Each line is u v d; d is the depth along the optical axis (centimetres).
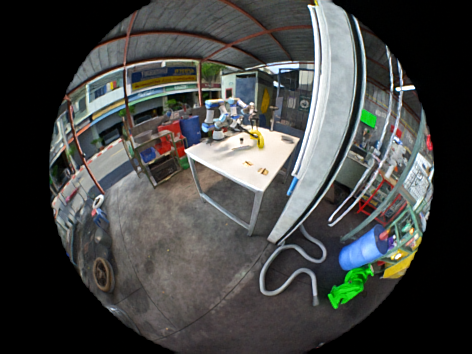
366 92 115.6
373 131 156.6
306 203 55.2
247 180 65.9
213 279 70.6
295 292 53.9
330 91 23.7
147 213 120.8
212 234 112.9
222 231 117.0
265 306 46.0
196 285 62.1
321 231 108.1
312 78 241.7
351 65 11.1
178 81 192.1
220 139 111.6
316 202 52.8
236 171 72.7
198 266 80.1
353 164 123.4
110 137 490.8
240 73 248.3
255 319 33.6
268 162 82.4
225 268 81.8
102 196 109.7
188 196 156.7
